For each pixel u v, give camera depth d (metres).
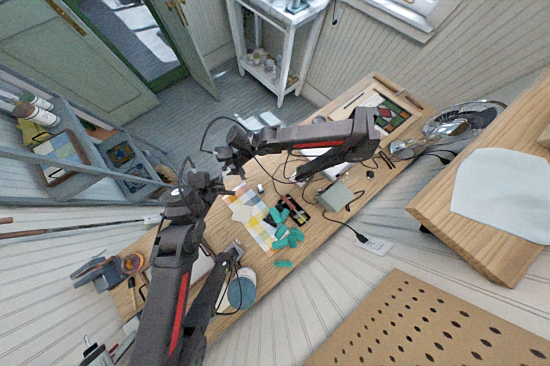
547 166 0.198
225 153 0.329
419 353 0.180
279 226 0.606
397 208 0.479
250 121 1.779
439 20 0.747
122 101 1.605
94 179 0.658
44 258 0.511
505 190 0.201
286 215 0.589
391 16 0.849
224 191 0.359
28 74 1.094
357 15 0.980
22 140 0.740
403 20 0.819
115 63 1.336
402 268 0.300
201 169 1.616
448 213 0.211
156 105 1.871
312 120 0.737
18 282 0.434
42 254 0.514
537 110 0.256
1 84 1.312
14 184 0.589
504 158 0.206
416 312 0.215
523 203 0.198
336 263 0.450
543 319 0.154
